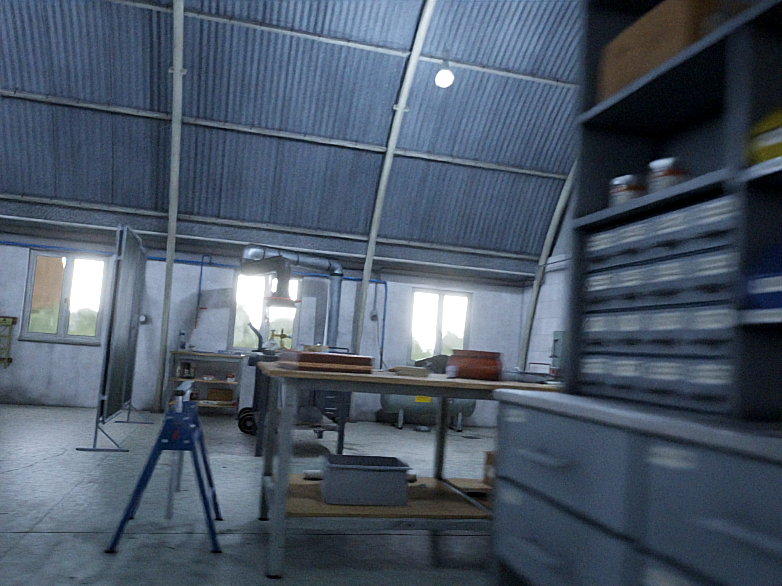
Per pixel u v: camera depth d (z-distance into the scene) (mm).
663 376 1330
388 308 8987
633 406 1285
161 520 3408
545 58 7310
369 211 8255
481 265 8819
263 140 7585
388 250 8491
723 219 1207
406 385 2882
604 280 1576
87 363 8018
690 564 925
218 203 7872
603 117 1635
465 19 6857
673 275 1329
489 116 7764
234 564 2825
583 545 1194
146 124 7290
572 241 1668
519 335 9438
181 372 8093
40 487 3909
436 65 7233
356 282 8900
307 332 8697
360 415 8803
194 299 8371
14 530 3061
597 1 1711
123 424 6816
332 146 7738
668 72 1363
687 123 1632
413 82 7365
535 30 7016
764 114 1158
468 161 8024
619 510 1098
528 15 6874
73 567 2646
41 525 3169
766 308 1074
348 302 8856
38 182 7411
